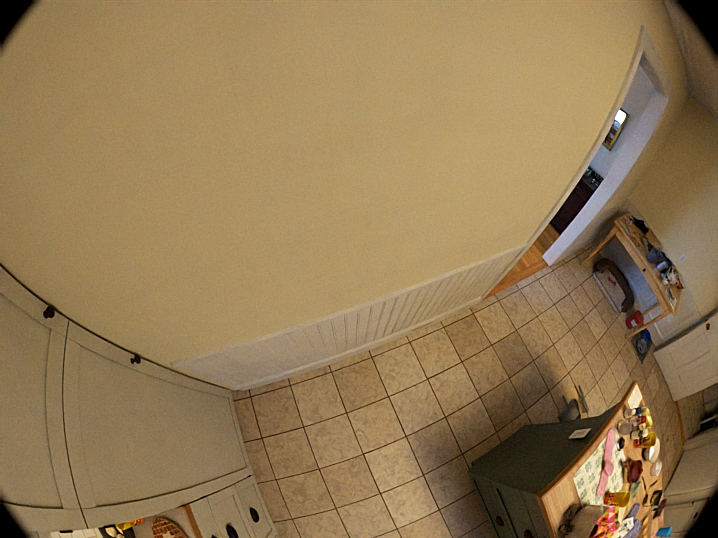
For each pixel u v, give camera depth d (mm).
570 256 2304
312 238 603
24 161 124
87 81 134
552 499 496
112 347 574
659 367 1423
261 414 1486
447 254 967
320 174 459
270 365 1297
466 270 1180
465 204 721
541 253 2307
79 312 424
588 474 512
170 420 741
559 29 256
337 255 700
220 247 506
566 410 1380
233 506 790
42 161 155
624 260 2008
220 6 161
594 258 2309
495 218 871
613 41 243
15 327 192
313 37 246
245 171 390
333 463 1329
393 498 1191
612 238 2065
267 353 1124
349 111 369
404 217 669
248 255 563
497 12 240
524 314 1917
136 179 298
